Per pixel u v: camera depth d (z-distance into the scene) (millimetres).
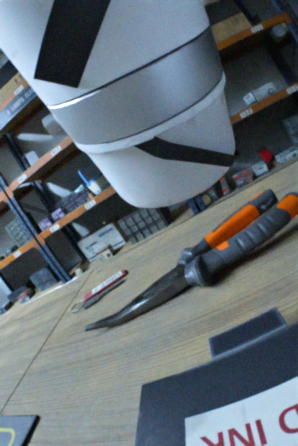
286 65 1559
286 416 61
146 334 183
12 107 1484
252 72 1674
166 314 193
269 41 1522
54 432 125
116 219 2026
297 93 1651
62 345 238
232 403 78
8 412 165
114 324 216
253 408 71
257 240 182
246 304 151
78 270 1889
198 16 61
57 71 57
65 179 2154
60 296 412
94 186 1726
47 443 117
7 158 2141
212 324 153
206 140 103
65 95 70
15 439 125
